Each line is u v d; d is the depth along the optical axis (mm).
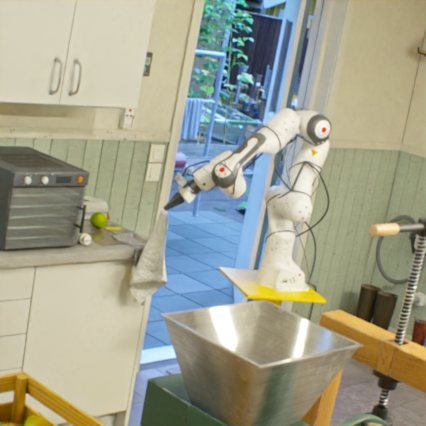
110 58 3847
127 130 4467
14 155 3660
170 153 4678
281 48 6281
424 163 5964
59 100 3737
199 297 6378
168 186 4732
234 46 16897
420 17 5844
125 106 3975
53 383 3792
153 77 4485
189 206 8981
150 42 4410
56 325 3719
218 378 2150
